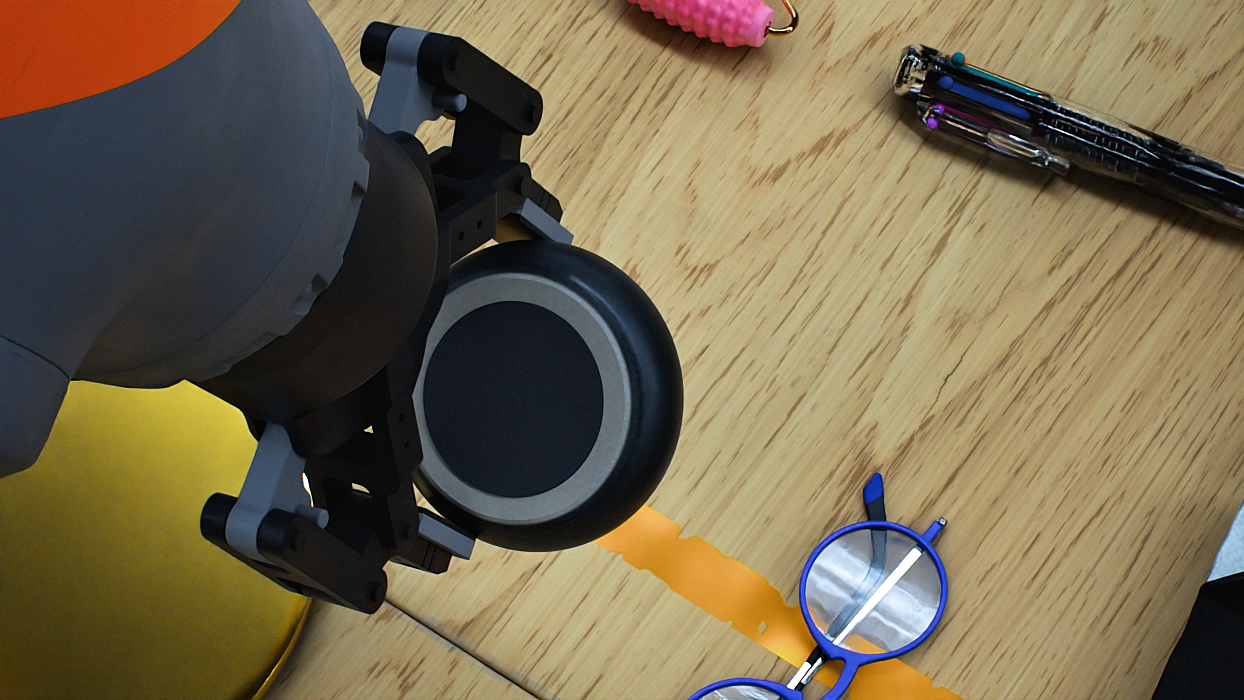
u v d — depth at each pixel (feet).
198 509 3.155
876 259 3.318
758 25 3.394
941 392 3.240
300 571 2.536
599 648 3.110
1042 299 3.291
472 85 2.620
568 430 2.746
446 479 2.792
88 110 1.853
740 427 3.225
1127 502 3.176
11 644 3.087
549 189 3.366
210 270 2.110
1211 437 3.209
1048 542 3.156
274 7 2.091
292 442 2.525
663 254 3.325
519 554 3.161
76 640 3.088
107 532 3.144
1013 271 3.308
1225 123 3.392
